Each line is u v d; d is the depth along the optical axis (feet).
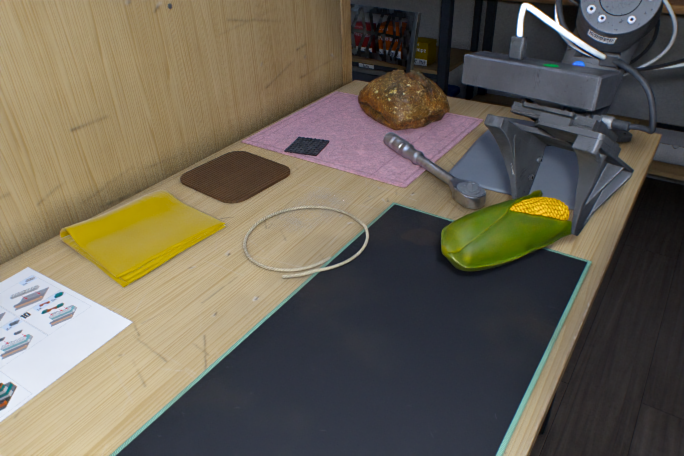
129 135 2.747
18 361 1.857
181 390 1.728
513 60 1.442
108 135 2.647
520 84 1.423
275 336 1.898
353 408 1.629
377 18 9.924
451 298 2.034
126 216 2.575
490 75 1.485
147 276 2.238
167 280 2.211
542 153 1.864
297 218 2.578
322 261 2.262
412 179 2.849
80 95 2.468
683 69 7.593
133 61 2.645
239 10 3.125
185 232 2.462
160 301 2.101
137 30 2.615
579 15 1.424
